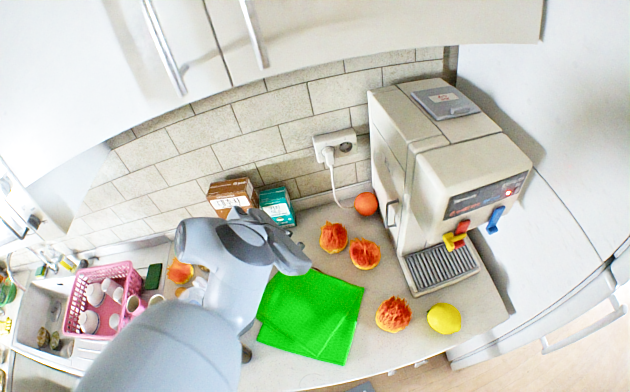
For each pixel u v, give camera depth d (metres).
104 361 0.100
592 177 0.267
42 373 0.694
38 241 0.396
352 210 0.892
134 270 0.784
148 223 0.863
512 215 0.530
